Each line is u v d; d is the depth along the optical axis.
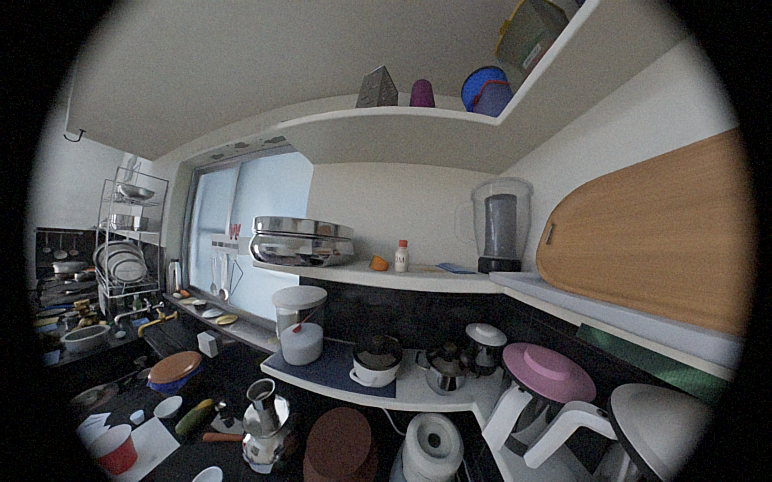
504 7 0.124
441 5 0.149
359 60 0.287
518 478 0.068
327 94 0.398
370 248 0.383
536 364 0.126
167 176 0.475
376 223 0.384
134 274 0.353
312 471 0.162
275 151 0.518
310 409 0.375
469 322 0.359
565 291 0.114
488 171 0.361
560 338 0.155
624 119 0.072
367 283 0.211
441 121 0.223
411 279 0.206
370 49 0.257
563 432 0.054
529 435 0.092
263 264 0.227
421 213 0.379
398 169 0.386
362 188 0.389
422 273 0.238
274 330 0.487
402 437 0.341
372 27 0.203
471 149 0.286
